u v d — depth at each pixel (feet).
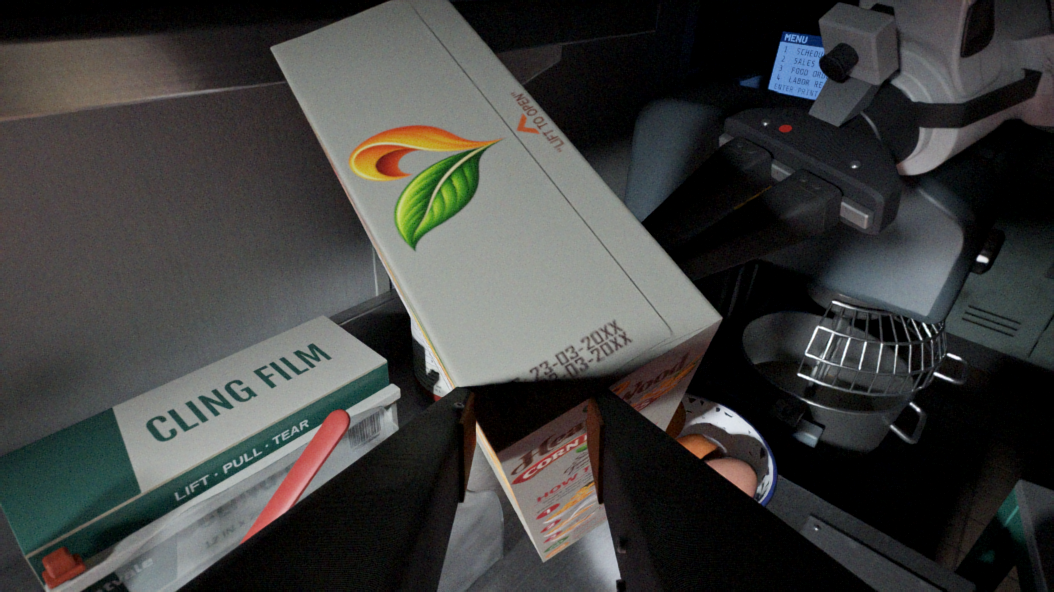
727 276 3.253
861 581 0.230
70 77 0.833
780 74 8.998
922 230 2.421
